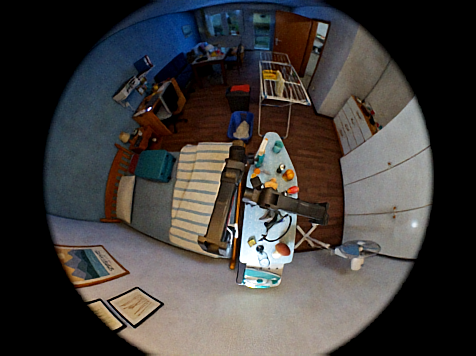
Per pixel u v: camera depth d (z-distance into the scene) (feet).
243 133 6.116
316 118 6.218
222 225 1.010
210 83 7.596
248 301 1.546
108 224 3.122
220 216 1.056
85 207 1.999
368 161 2.974
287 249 1.915
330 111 5.569
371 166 2.799
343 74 2.712
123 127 4.105
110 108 2.810
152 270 1.900
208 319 0.944
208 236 0.954
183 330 0.554
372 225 2.362
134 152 5.334
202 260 3.325
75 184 1.488
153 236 3.781
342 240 4.056
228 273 2.718
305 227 4.748
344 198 4.788
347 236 3.772
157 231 3.835
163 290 1.366
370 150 2.791
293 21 2.324
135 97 4.227
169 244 4.006
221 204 1.110
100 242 1.587
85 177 2.105
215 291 1.816
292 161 5.603
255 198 1.404
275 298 1.585
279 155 2.680
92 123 2.010
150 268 1.944
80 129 1.383
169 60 5.480
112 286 0.615
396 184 1.390
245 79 7.670
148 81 4.660
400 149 1.091
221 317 1.042
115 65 1.634
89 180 2.356
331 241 4.360
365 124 3.074
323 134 5.881
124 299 0.547
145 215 4.026
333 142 5.702
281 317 0.979
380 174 2.272
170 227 3.853
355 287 0.931
